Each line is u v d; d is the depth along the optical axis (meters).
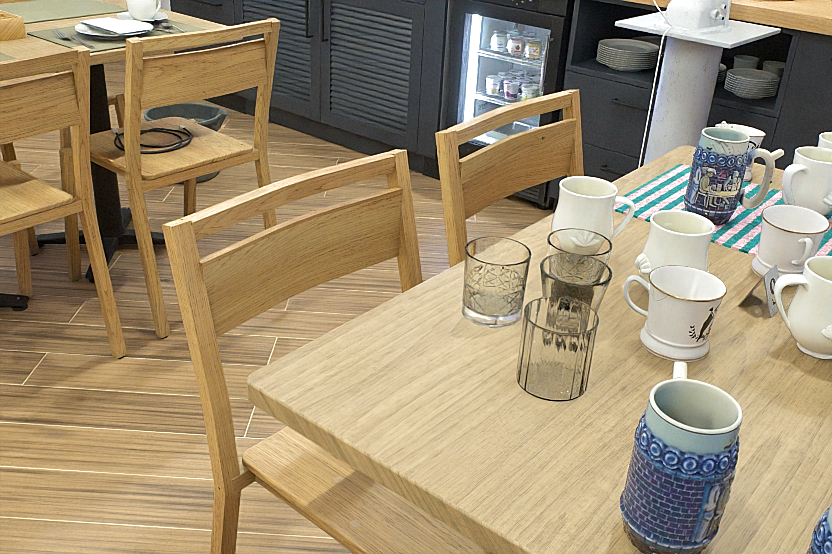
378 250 1.419
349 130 3.781
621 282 1.203
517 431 0.887
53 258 2.787
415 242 1.457
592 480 0.825
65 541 1.706
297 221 1.266
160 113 3.481
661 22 2.335
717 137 1.389
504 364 0.999
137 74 2.057
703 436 0.666
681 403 0.737
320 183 1.297
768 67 2.955
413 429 0.881
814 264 1.053
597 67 2.969
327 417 0.891
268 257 1.239
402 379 0.961
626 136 2.930
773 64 3.012
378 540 1.132
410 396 0.932
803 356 1.050
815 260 1.051
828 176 1.374
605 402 0.942
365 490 1.216
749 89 2.667
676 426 0.671
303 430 0.900
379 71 3.559
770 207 1.245
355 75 3.659
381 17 3.465
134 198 2.234
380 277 2.789
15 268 2.713
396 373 0.971
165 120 2.665
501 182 1.693
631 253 1.290
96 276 2.200
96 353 2.308
